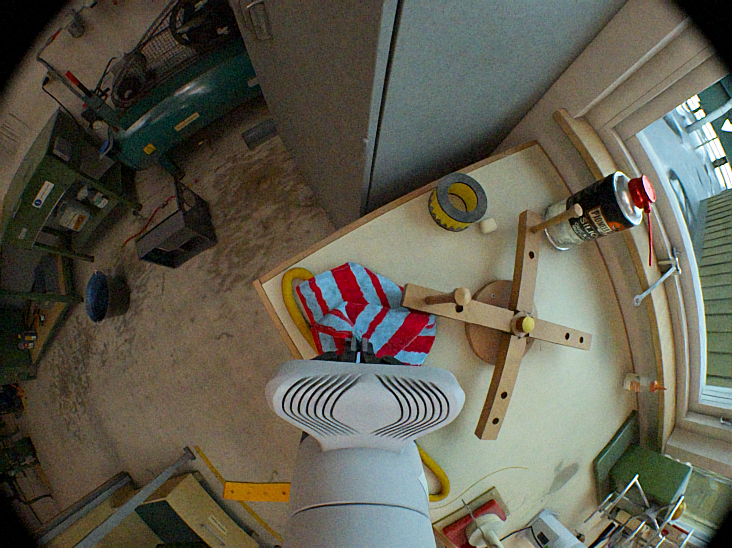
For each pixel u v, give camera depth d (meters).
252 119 1.335
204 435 1.171
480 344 0.392
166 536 0.851
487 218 0.429
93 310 0.976
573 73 0.261
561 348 0.423
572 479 0.406
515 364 0.349
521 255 0.371
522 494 0.395
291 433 1.220
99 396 1.093
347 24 0.154
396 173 0.466
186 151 1.286
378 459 0.101
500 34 0.164
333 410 0.100
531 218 0.370
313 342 0.375
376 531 0.065
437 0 0.110
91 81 0.440
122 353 1.153
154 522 0.856
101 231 1.190
